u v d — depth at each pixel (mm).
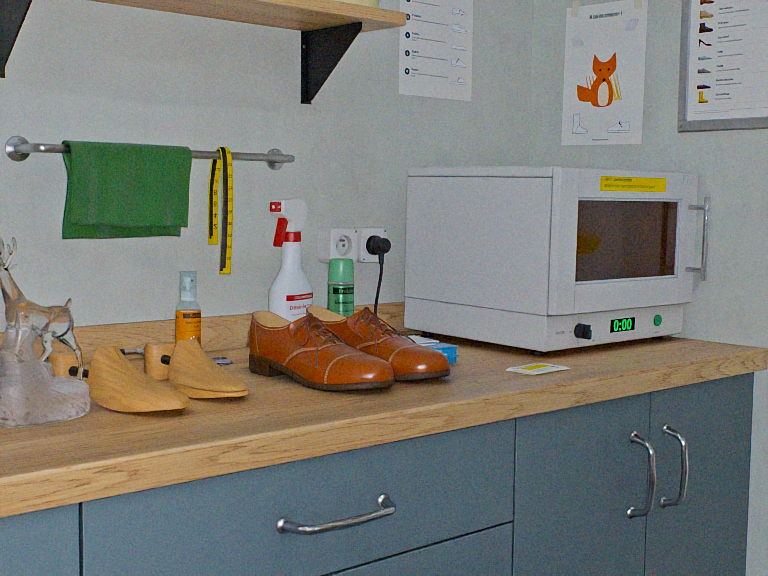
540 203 1783
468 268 1918
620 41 2182
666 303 1989
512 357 1806
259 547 1236
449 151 2214
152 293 1772
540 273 1790
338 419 1285
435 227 1979
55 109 1637
